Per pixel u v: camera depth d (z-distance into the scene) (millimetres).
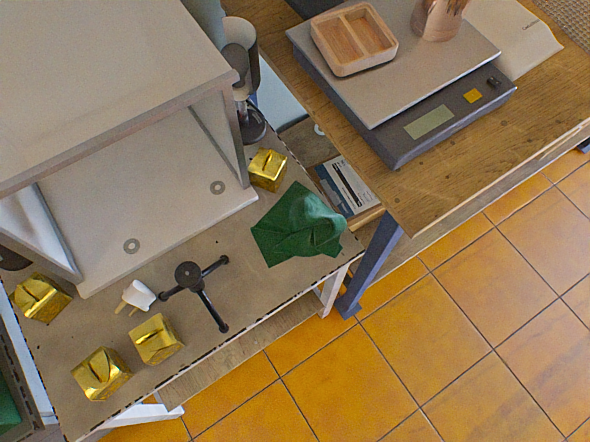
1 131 518
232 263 831
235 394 1430
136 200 862
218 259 834
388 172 745
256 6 900
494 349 1500
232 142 720
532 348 1503
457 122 730
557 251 1648
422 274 1604
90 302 797
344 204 1364
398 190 731
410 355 1487
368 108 711
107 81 550
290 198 886
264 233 854
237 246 845
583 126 1527
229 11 899
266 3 904
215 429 1387
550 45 852
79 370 690
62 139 515
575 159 1815
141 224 842
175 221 845
